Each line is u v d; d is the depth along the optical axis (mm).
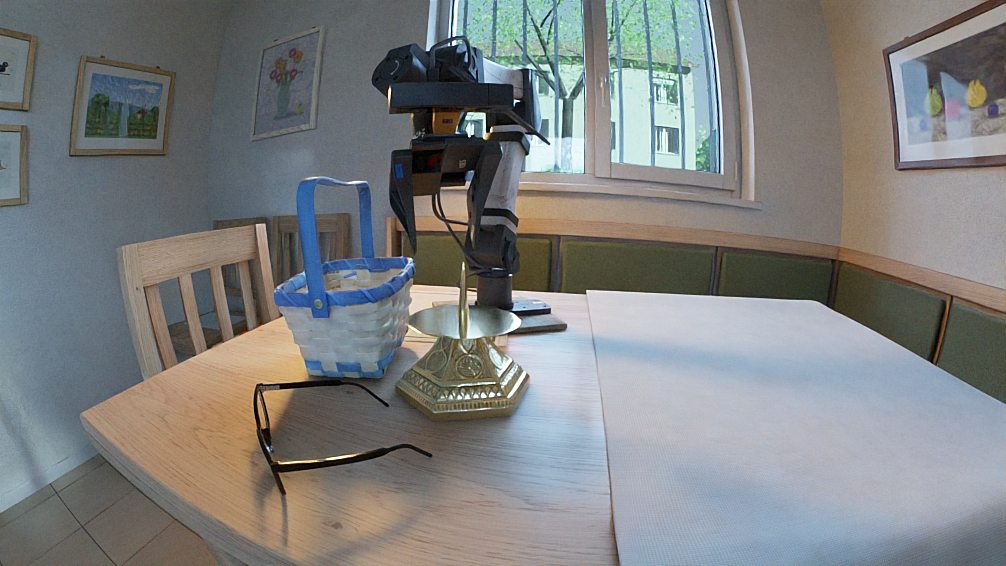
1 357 530
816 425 298
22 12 391
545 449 321
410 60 374
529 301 753
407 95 335
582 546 208
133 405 291
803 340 555
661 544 190
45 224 720
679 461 285
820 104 1098
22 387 605
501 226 638
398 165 385
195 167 1570
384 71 387
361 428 340
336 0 1367
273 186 1608
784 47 1078
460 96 351
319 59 1415
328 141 1515
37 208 672
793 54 1075
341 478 265
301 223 354
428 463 297
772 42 1087
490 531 224
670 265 1305
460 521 232
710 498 233
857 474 206
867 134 919
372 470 280
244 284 763
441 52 447
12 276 586
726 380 432
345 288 559
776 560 146
